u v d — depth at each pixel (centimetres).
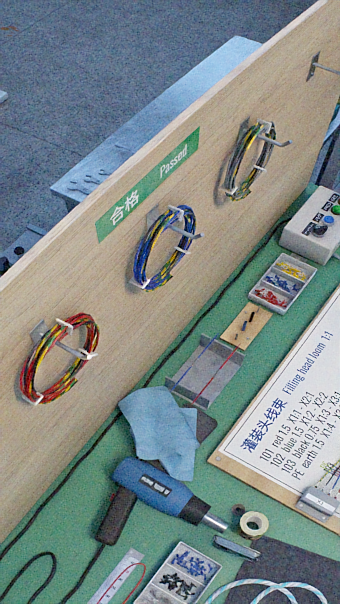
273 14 286.2
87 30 279.7
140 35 277.2
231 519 100.9
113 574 97.0
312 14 65.8
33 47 274.1
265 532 99.9
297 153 104.4
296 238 118.3
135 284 70.3
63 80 262.0
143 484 96.3
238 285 120.4
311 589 94.7
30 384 60.5
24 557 98.3
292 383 109.4
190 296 104.3
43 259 51.3
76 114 251.5
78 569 97.5
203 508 96.0
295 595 95.2
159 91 257.8
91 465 104.9
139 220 63.8
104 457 105.5
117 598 95.5
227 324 116.6
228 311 117.8
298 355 111.8
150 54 270.1
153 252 74.0
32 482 92.4
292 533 99.8
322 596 94.2
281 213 126.2
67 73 264.3
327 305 116.4
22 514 99.2
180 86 153.6
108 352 84.3
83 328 70.1
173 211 66.0
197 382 111.2
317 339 113.2
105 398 98.6
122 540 99.5
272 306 116.1
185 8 288.2
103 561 98.0
